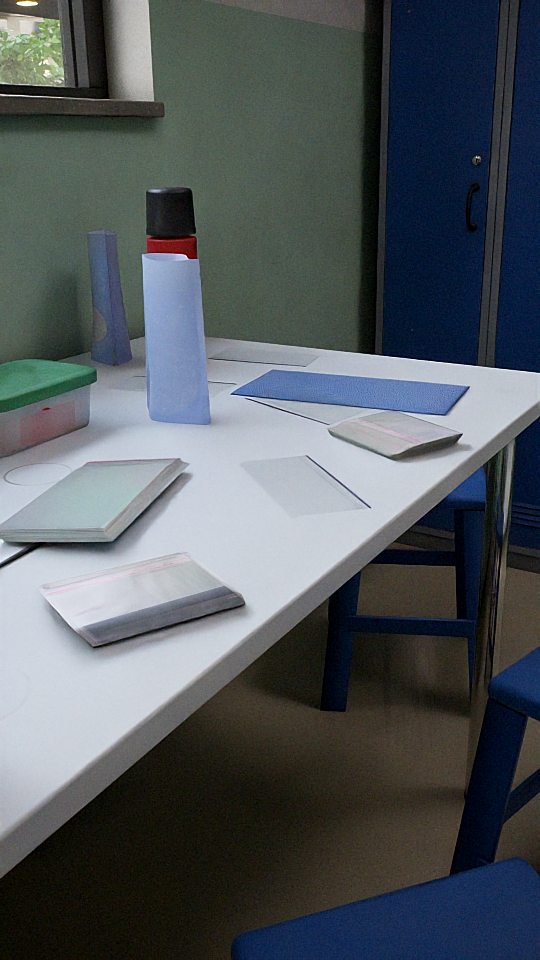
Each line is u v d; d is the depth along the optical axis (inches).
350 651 69.55
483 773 44.37
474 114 82.11
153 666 23.84
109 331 56.23
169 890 54.24
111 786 63.15
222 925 51.75
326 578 28.89
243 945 28.93
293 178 79.75
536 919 29.66
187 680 23.19
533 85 78.81
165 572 27.54
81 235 58.92
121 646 24.82
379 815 59.98
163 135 64.11
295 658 78.44
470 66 81.05
